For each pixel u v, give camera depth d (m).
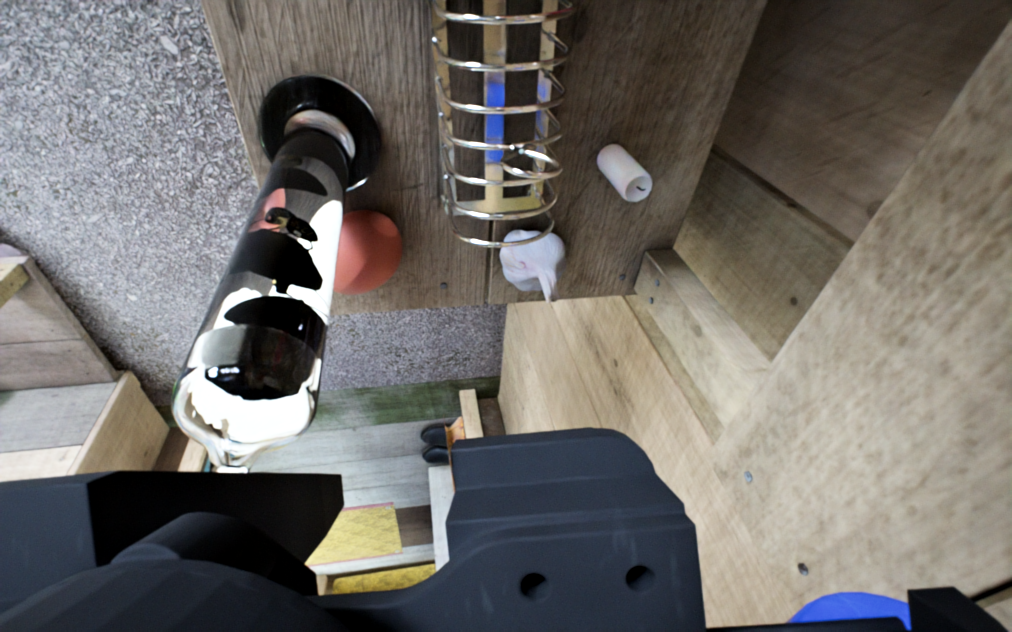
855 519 0.219
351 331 1.552
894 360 0.196
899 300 0.192
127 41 0.933
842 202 0.330
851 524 0.222
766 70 0.389
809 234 0.358
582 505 0.057
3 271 1.101
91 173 1.091
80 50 0.931
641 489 0.060
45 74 0.949
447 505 2.074
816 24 0.340
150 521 0.081
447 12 0.228
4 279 1.087
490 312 1.590
